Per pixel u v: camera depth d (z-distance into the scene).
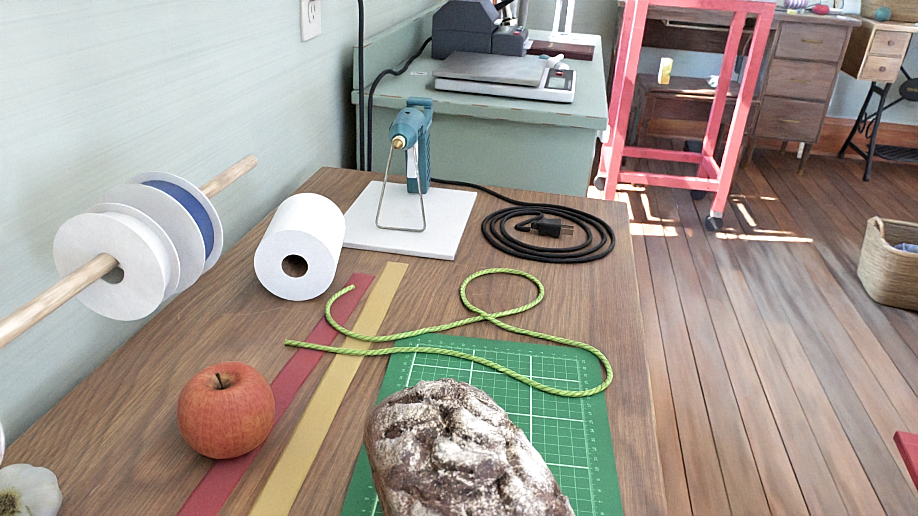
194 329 0.598
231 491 0.435
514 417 0.514
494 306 0.666
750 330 2.040
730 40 2.689
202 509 0.421
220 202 0.775
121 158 0.589
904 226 2.362
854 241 2.704
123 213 0.427
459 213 0.850
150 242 0.423
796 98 3.263
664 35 3.616
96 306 0.441
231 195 0.799
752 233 2.713
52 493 0.386
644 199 2.982
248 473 0.451
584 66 1.410
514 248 0.781
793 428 1.641
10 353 0.493
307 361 0.566
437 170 1.146
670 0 2.339
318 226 0.642
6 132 0.463
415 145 0.821
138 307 0.436
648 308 2.122
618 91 2.835
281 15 0.869
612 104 2.862
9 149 0.468
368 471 0.456
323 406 0.516
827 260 2.526
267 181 0.894
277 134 0.906
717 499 1.419
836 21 3.060
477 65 1.162
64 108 0.514
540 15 3.749
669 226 2.725
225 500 0.429
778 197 3.120
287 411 0.509
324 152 1.095
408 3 1.504
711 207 2.675
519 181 1.129
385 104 1.090
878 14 3.144
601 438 0.499
